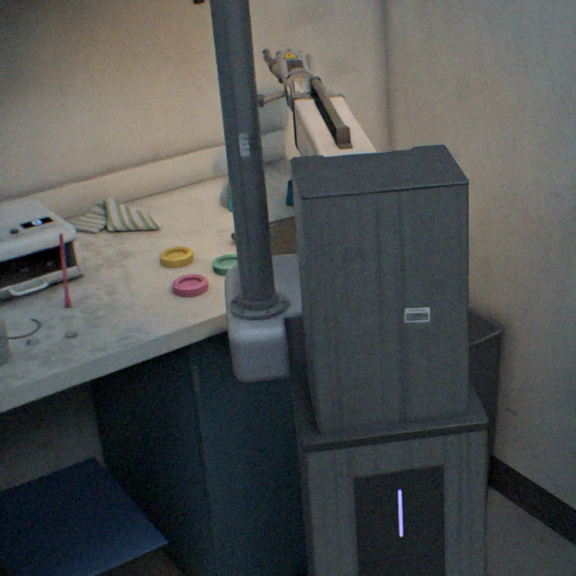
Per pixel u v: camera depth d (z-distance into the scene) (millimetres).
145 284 2045
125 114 2359
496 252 2634
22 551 2166
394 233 1440
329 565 1643
